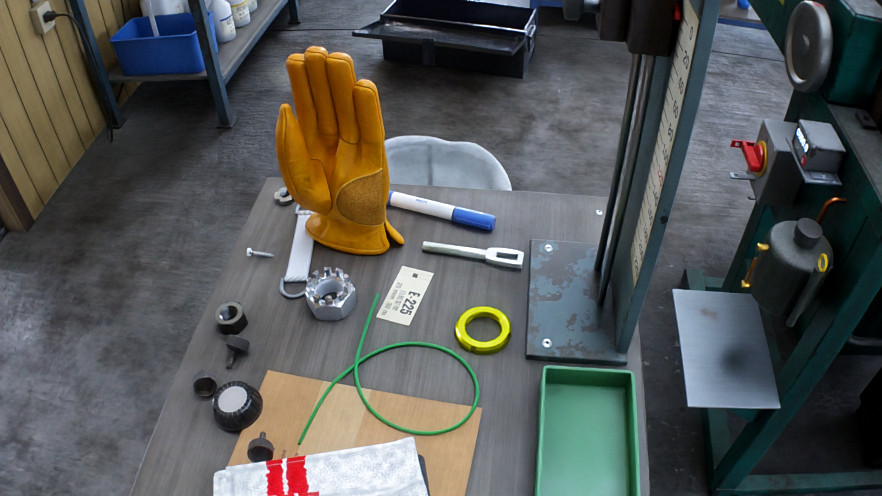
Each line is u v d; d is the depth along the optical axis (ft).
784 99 7.878
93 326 5.501
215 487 1.668
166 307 5.652
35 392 4.960
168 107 8.150
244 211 6.554
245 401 1.849
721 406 3.239
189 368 2.021
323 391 1.937
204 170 7.093
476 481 1.724
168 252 6.165
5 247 6.329
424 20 8.064
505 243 2.381
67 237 6.395
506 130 7.390
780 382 3.248
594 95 7.901
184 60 7.270
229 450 1.807
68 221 6.585
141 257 6.129
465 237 2.410
